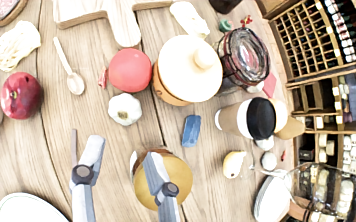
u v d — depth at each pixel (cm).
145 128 22.0
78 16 17.5
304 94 143.1
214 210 25.0
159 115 23.0
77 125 18.5
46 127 16.7
